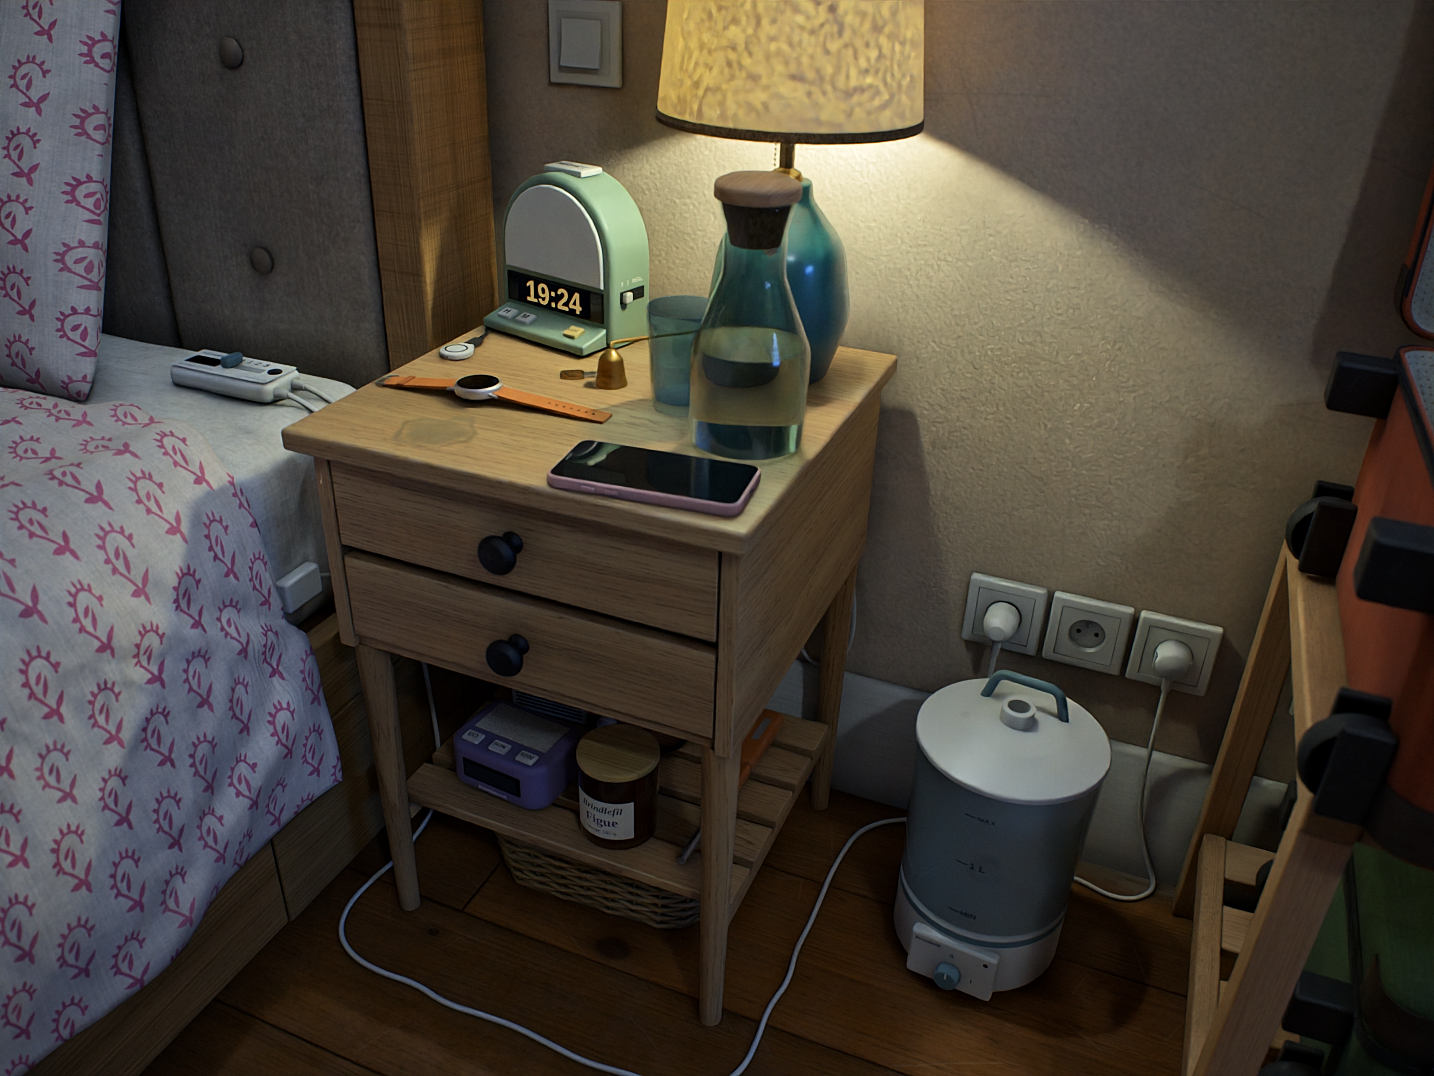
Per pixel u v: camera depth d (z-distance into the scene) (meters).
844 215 1.132
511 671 0.950
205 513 0.958
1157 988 1.180
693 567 0.869
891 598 1.305
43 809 0.817
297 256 1.214
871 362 1.130
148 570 0.899
